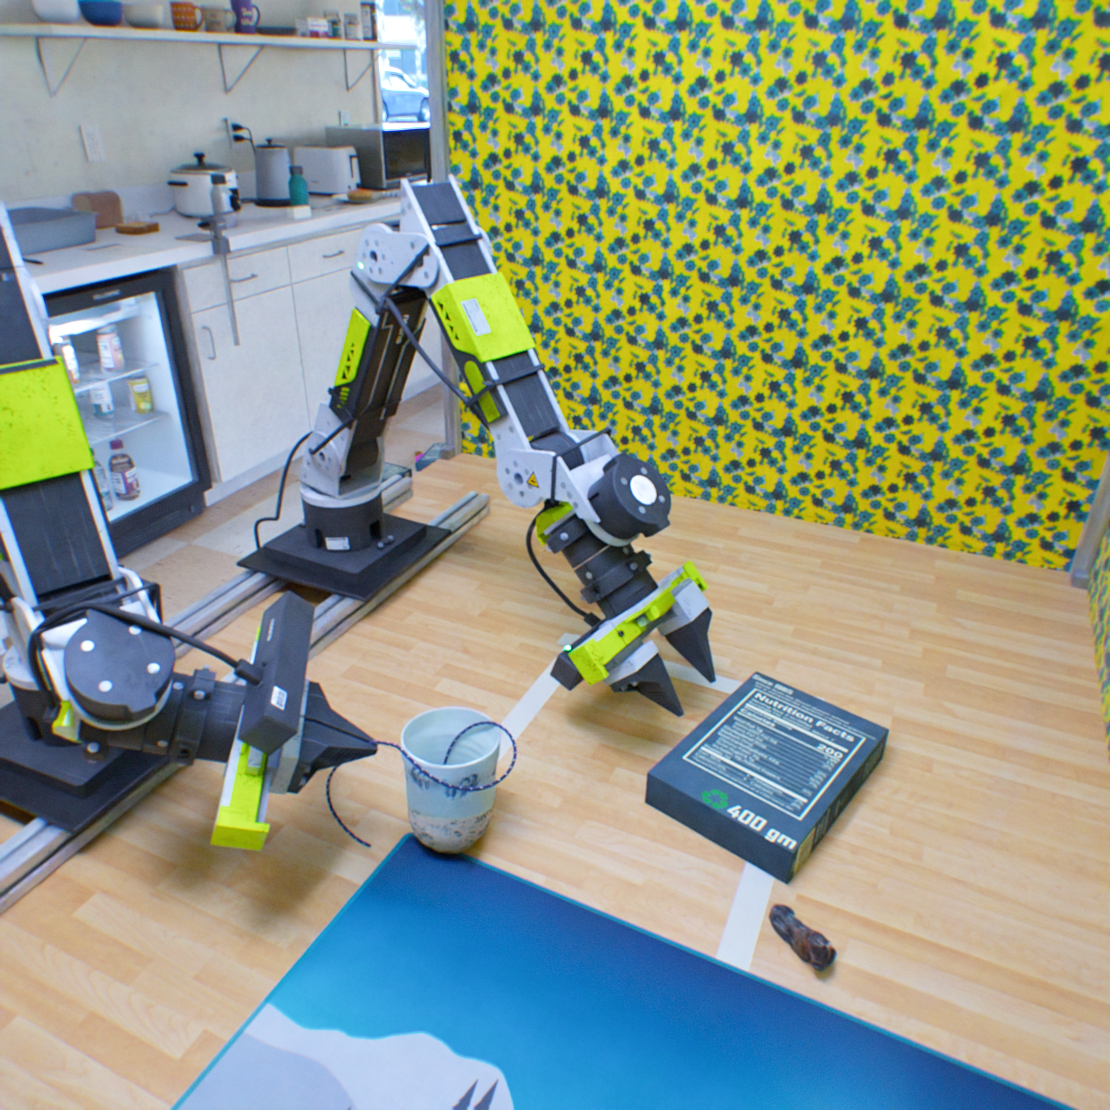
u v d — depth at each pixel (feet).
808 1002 1.955
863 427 3.778
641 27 3.470
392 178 12.955
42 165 9.519
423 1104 1.753
